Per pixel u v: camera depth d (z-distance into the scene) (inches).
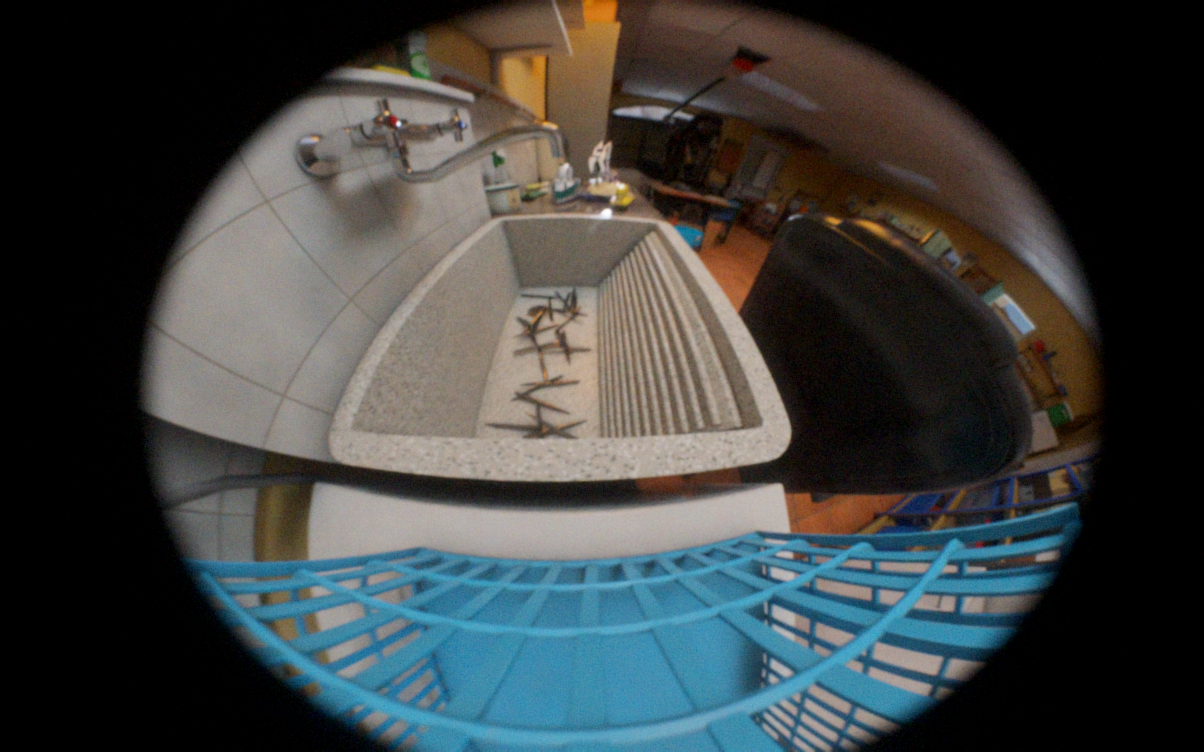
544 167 31.35
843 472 8.98
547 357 20.39
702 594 2.80
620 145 97.96
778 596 2.13
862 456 7.79
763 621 4.47
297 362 3.72
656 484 20.44
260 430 2.27
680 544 6.22
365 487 6.46
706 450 6.88
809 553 3.42
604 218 17.63
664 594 5.13
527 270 22.99
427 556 4.16
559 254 21.47
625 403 15.16
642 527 6.44
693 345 11.44
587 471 6.14
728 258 93.91
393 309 8.46
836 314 8.37
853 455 8.37
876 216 80.39
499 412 17.12
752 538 5.97
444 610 3.72
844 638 7.40
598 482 36.79
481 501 7.86
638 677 3.19
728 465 6.69
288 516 3.31
